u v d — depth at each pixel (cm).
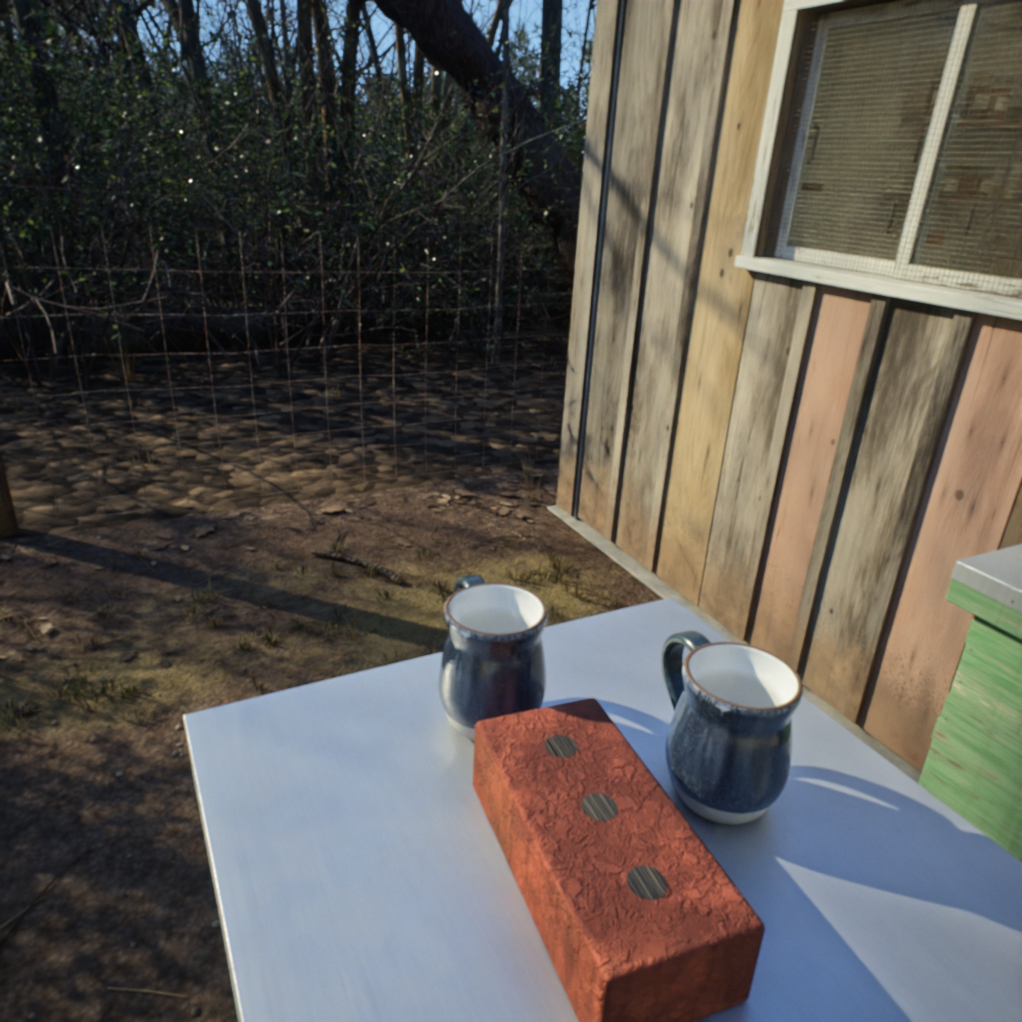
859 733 222.7
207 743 57.8
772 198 224.2
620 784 48.1
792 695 50.9
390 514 341.8
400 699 63.5
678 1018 40.1
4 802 185.2
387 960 43.2
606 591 290.1
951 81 178.0
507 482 382.9
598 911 40.0
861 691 218.2
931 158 184.1
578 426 328.4
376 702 63.0
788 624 241.2
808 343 218.9
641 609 78.5
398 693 64.2
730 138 233.7
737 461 250.2
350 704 62.6
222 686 227.4
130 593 271.3
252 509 338.2
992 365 175.3
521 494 370.7
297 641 250.0
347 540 316.8
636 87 268.3
